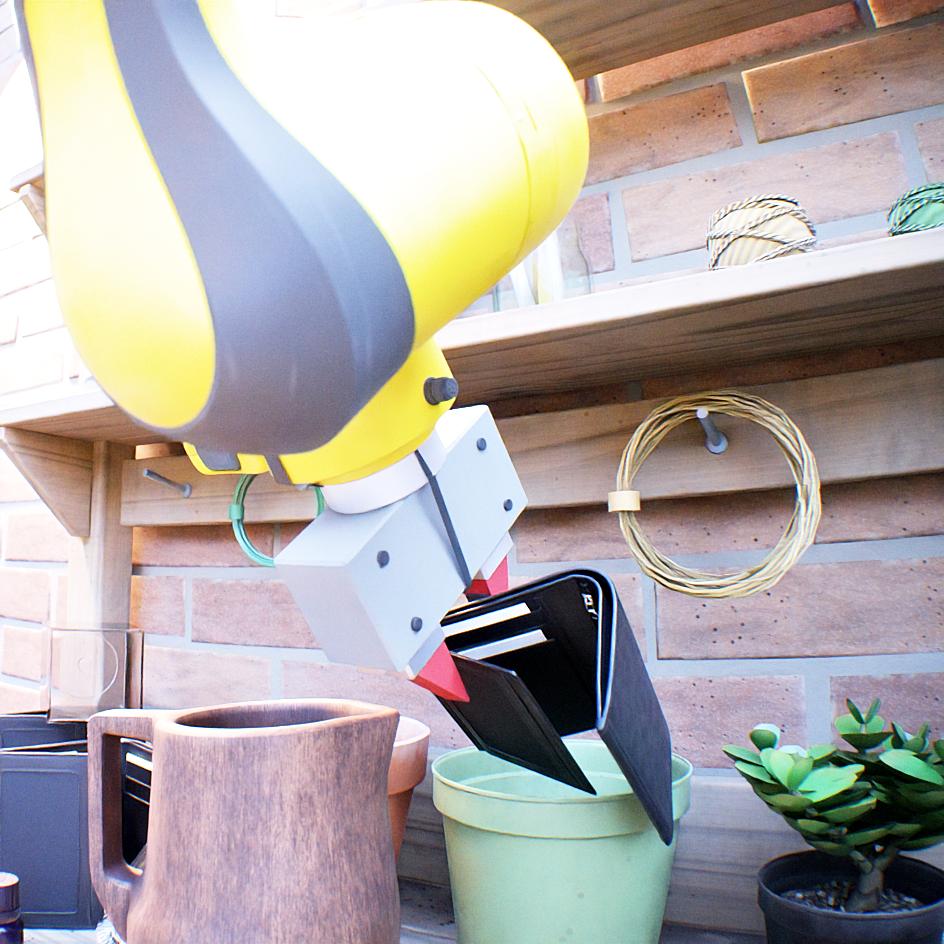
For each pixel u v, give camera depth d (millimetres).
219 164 160
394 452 320
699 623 514
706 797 453
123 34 160
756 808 432
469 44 218
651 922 359
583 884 353
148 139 163
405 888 545
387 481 325
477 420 370
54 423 750
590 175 636
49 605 946
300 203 162
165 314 171
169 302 169
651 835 361
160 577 842
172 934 304
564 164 234
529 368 529
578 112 238
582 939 349
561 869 357
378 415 304
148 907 322
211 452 375
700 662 510
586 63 612
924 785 291
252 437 191
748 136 560
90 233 178
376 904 315
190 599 811
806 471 426
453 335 485
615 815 354
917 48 484
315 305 165
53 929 459
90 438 830
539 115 222
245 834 310
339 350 172
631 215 608
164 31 156
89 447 848
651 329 440
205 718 401
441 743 614
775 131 544
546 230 245
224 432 189
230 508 695
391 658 311
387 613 312
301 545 332
